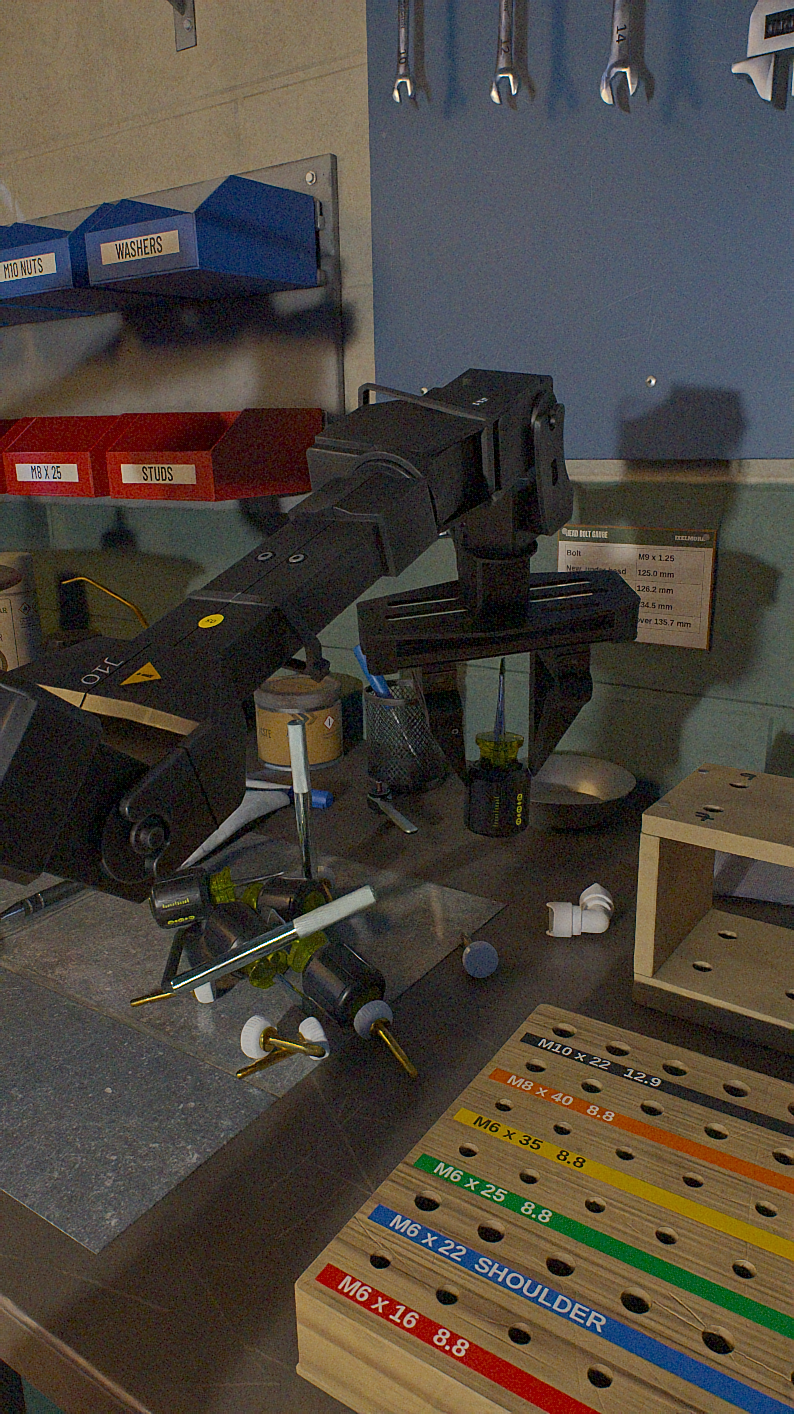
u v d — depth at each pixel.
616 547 0.905
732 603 0.861
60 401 1.284
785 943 0.631
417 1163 0.419
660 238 0.796
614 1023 0.586
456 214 0.891
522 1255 0.372
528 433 0.450
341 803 0.942
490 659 1.015
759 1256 0.369
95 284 0.944
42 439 1.122
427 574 1.036
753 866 0.775
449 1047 0.566
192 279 0.927
